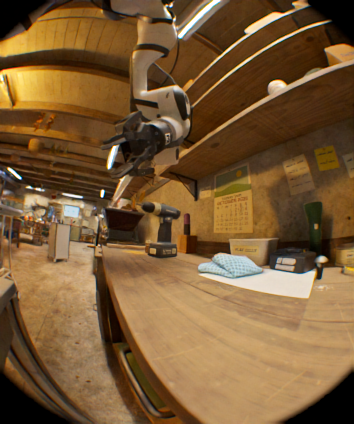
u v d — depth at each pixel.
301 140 0.365
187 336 0.083
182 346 0.070
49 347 0.278
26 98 0.858
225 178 0.723
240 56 0.437
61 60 0.606
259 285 0.193
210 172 0.813
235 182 0.660
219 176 0.765
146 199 1.833
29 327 0.317
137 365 0.336
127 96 1.522
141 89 0.311
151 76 1.224
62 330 0.513
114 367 0.367
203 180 0.890
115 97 1.508
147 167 0.275
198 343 0.073
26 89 0.702
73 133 2.145
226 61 0.501
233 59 0.473
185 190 1.056
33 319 0.424
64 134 2.040
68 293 1.130
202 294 0.182
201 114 0.715
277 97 0.251
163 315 0.119
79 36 0.404
